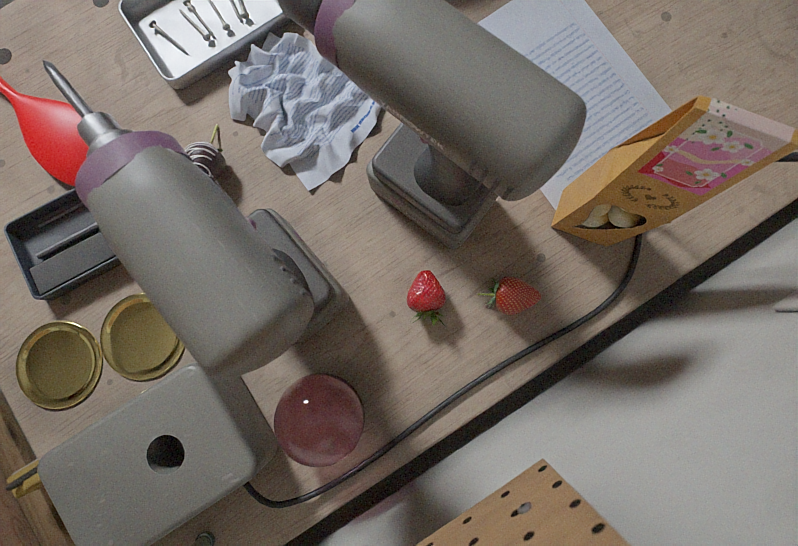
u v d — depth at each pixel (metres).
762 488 0.182
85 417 0.445
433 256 0.464
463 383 0.451
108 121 0.249
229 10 0.490
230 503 0.437
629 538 0.202
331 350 0.453
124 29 0.490
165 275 0.213
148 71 0.485
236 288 0.213
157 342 0.451
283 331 0.221
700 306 0.419
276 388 0.449
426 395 0.449
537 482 0.245
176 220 0.216
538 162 0.225
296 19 0.262
